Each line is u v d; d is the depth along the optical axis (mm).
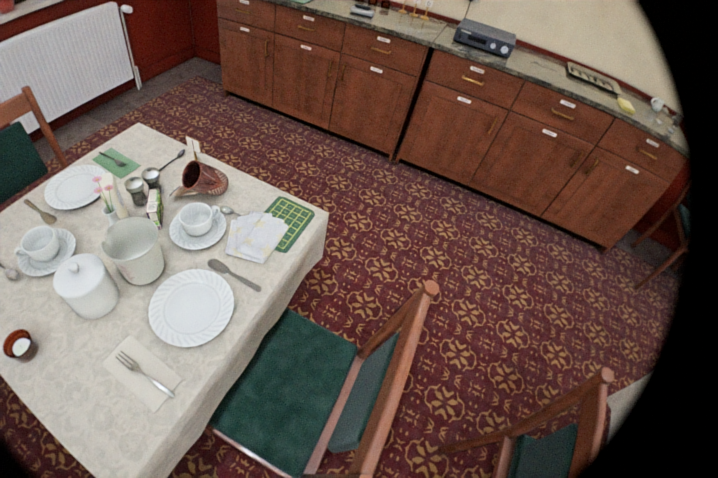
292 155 2370
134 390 625
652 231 1884
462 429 1261
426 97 1966
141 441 567
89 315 697
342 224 1967
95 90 2416
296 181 2188
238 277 823
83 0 2125
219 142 2400
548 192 1915
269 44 2281
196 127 2502
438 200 2181
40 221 884
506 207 2194
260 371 935
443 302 1667
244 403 873
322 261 1776
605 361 1474
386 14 2010
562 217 1952
